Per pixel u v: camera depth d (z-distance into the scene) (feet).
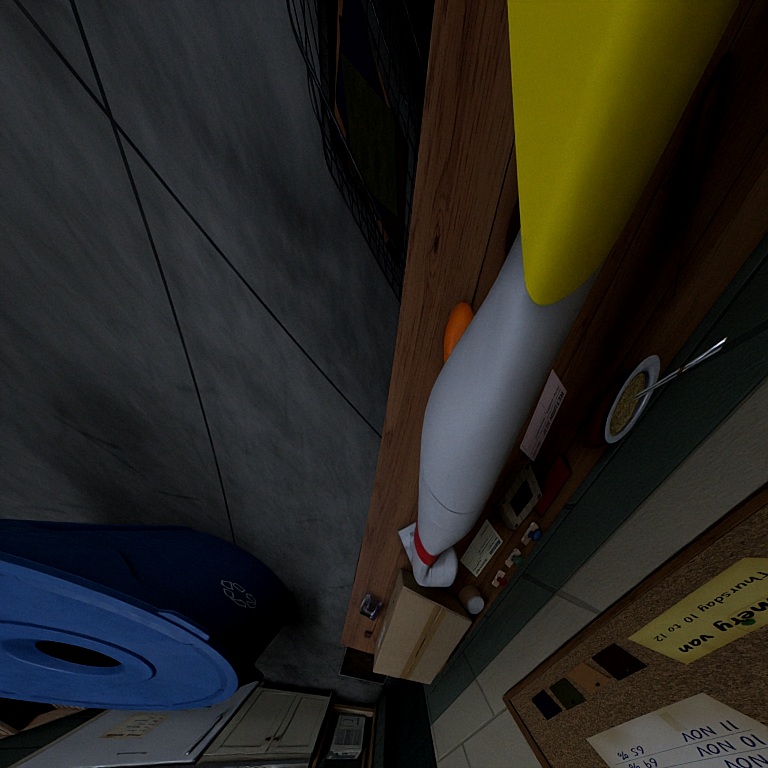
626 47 0.230
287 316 2.582
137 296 2.479
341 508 3.655
